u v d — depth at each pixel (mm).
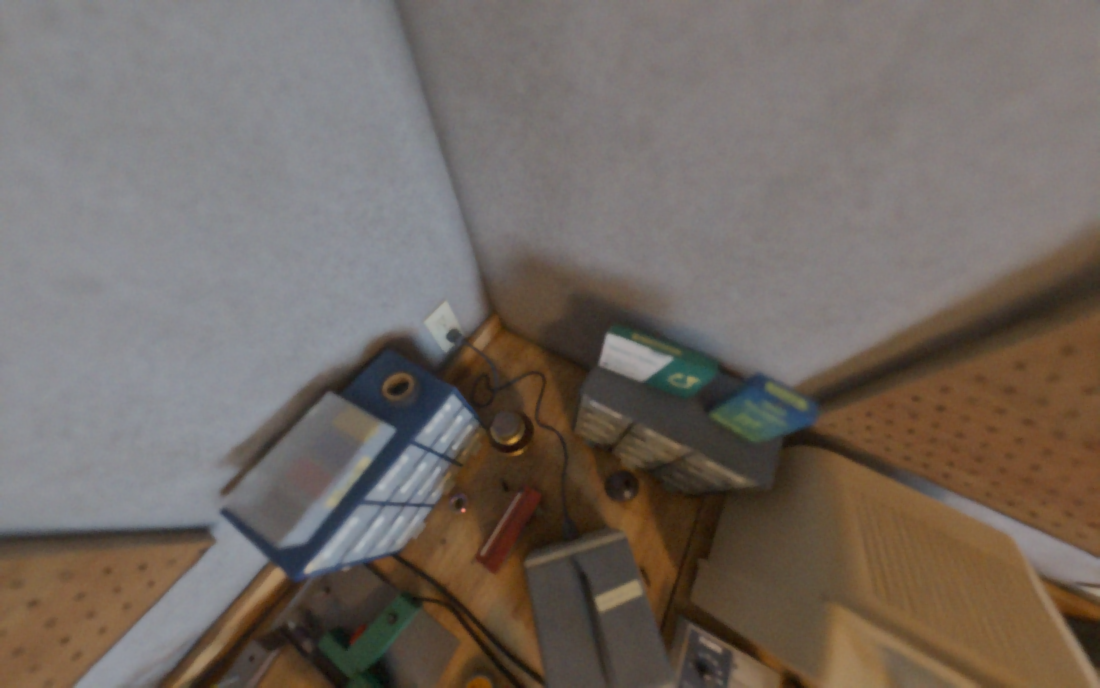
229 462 348
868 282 268
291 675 447
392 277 425
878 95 185
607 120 271
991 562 337
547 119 297
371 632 444
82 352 220
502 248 500
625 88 245
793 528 369
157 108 200
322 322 366
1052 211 186
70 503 250
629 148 280
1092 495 296
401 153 354
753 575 372
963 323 256
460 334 588
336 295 366
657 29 210
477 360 713
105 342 227
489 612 484
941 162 193
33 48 159
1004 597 311
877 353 316
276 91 243
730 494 551
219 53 211
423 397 408
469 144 368
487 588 500
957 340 269
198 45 202
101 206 199
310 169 286
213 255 256
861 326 302
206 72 210
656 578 508
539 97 284
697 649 431
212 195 239
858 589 293
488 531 540
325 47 256
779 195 250
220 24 206
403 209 390
